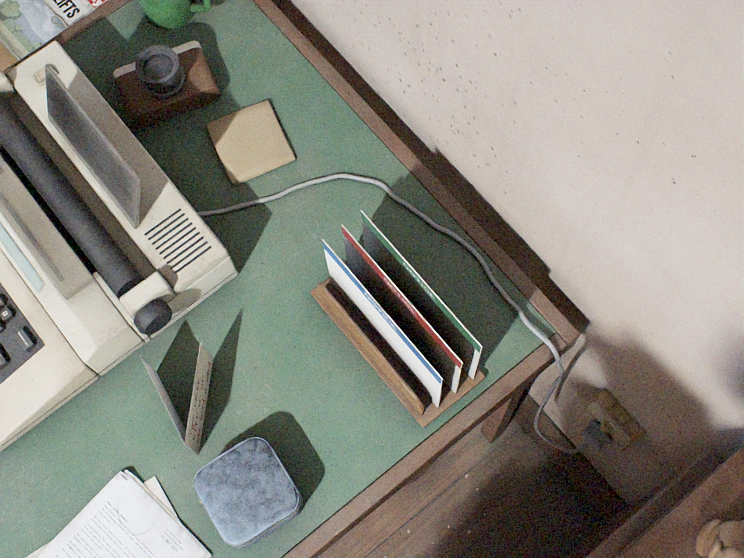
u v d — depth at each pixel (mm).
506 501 1852
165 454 1205
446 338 1185
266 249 1290
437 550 1828
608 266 1111
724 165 791
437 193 1307
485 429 1839
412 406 1199
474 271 1268
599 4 792
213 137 1339
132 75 1346
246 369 1237
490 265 1270
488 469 1874
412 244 1284
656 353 1157
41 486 1198
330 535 1164
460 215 1295
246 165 1323
